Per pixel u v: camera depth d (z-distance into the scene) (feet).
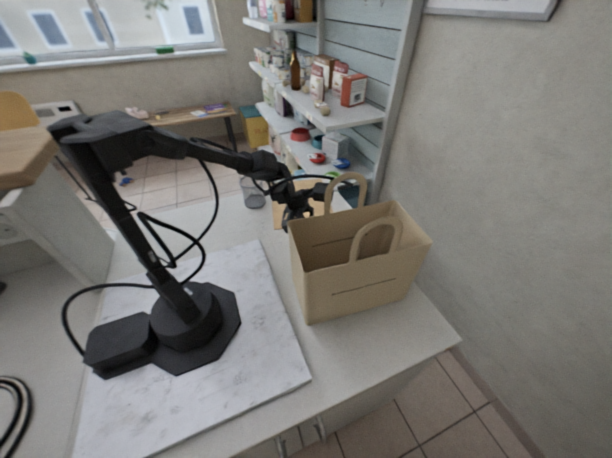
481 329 3.393
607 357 2.174
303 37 5.917
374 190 4.684
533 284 2.599
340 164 4.806
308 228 1.840
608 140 1.826
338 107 4.146
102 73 7.466
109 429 1.409
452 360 3.991
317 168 4.869
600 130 1.851
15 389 1.584
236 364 1.652
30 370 1.693
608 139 1.825
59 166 8.553
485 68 2.474
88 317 1.972
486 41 2.400
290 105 7.017
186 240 2.579
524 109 2.262
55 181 1.940
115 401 1.507
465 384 3.743
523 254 2.614
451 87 2.863
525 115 2.268
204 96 8.854
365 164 4.882
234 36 8.074
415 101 3.404
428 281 4.162
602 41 1.724
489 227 2.890
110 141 0.849
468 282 3.388
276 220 2.764
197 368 1.637
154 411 1.469
